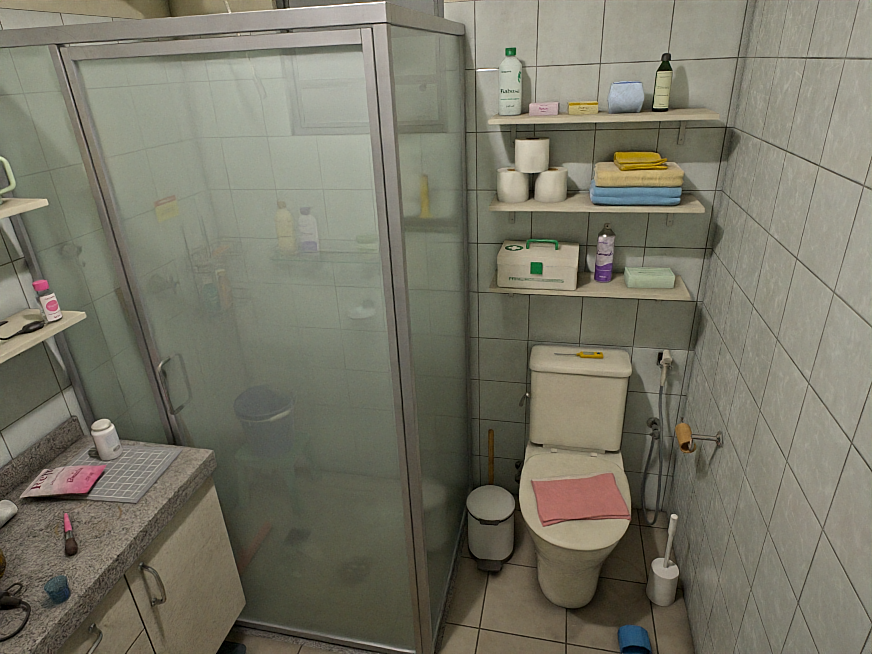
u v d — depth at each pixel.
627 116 1.635
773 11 1.461
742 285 1.588
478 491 2.222
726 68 1.701
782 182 1.337
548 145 1.798
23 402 1.525
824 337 1.084
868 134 0.966
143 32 1.170
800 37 1.278
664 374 2.107
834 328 1.047
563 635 1.942
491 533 2.145
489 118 1.912
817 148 1.160
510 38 1.795
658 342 2.119
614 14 1.706
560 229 2.019
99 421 1.563
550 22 1.752
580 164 1.910
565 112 1.819
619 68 1.764
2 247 1.444
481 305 2.216
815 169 1.164
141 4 1.862
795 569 1.154
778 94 1.394
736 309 1.630
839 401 1.014
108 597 1.282
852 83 1.030
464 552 2.289
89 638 1.235
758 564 1.355
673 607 2.021
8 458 1.491
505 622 1.997
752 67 1.606
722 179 1.834
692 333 2.076
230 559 1.771
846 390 0.992
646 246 1.978
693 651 1.870
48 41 1.224
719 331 1.789
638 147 1.848
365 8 1.057
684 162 1.837
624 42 1.731
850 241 1.006
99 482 1.499
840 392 1.012
